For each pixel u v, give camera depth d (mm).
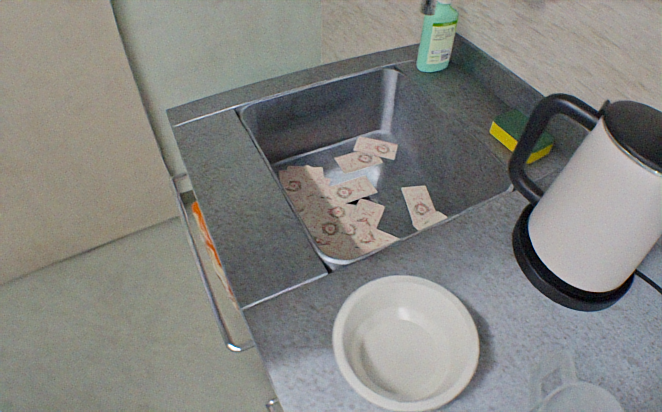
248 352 1297
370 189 806
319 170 840
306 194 799
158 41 1150
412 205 785
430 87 760
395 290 440
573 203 411
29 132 1078
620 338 435
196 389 1210
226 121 687
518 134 626
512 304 471
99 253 1531
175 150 1472
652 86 469
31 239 1343
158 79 1240
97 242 1522
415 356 428
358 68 798
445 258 514
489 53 742
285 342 442
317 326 455
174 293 1429
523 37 651
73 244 1466
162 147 1434
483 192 692
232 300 1388
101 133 1216
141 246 1557
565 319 455
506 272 500
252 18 1244
